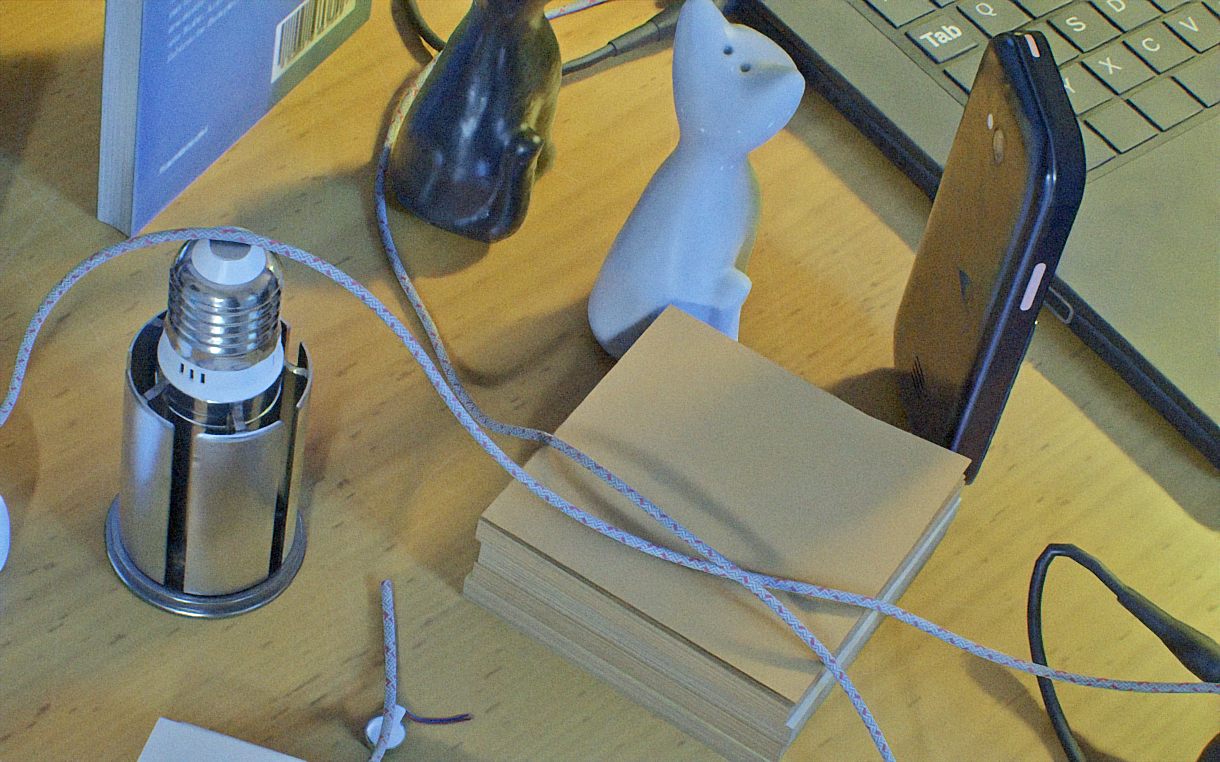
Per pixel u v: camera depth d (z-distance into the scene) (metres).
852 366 0.830
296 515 0.746
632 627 0.726
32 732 0.711
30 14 0.870
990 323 0.748
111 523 0.749
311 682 0.734
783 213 0.865
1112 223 0.861
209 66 0.807
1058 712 0.757
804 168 0.878
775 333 0.834
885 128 0.876
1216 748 0.703
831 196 0.873
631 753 0.735
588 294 0.832
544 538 0.730
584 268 0.838
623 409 0.761
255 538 0.727
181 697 0.725
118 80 0.779
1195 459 0.828
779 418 0.767
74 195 0.826
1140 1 0.927
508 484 0.784
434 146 0.816
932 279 0.788
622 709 0.743
